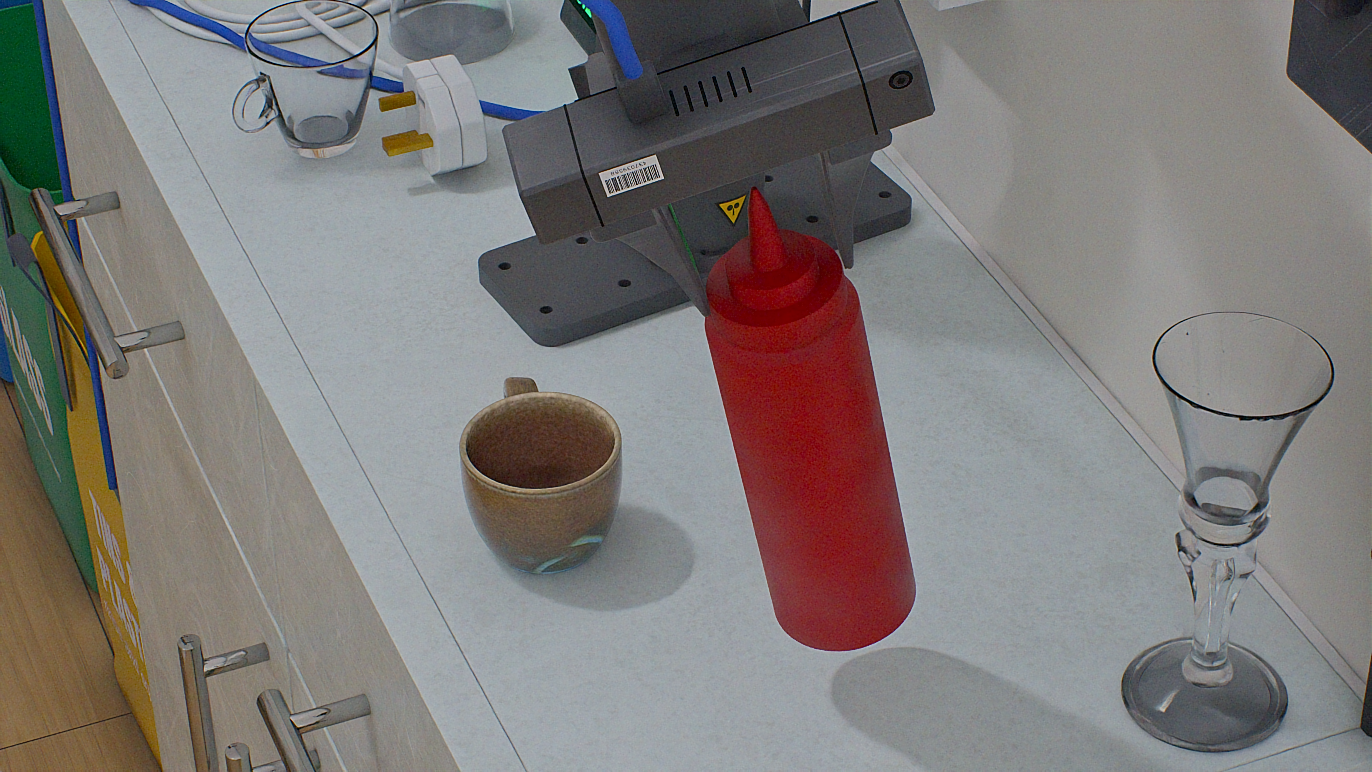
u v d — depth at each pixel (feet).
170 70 5.218
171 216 4.955
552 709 3.961
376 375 4.530
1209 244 4.090
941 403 4.460
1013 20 4.480
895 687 3.986
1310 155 3.792
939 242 4.784
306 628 4.719
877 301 4.662
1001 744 3.900
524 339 4.596
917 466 4.346
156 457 5.767
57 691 7.972
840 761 3.879
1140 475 4.324
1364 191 3.695
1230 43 3.908
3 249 8.061
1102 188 4.344
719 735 3.919
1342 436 3.886
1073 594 4.125
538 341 4.581
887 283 4.699
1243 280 4.028
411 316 4.646
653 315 4.641
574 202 3.024
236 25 5.298
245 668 5.383
